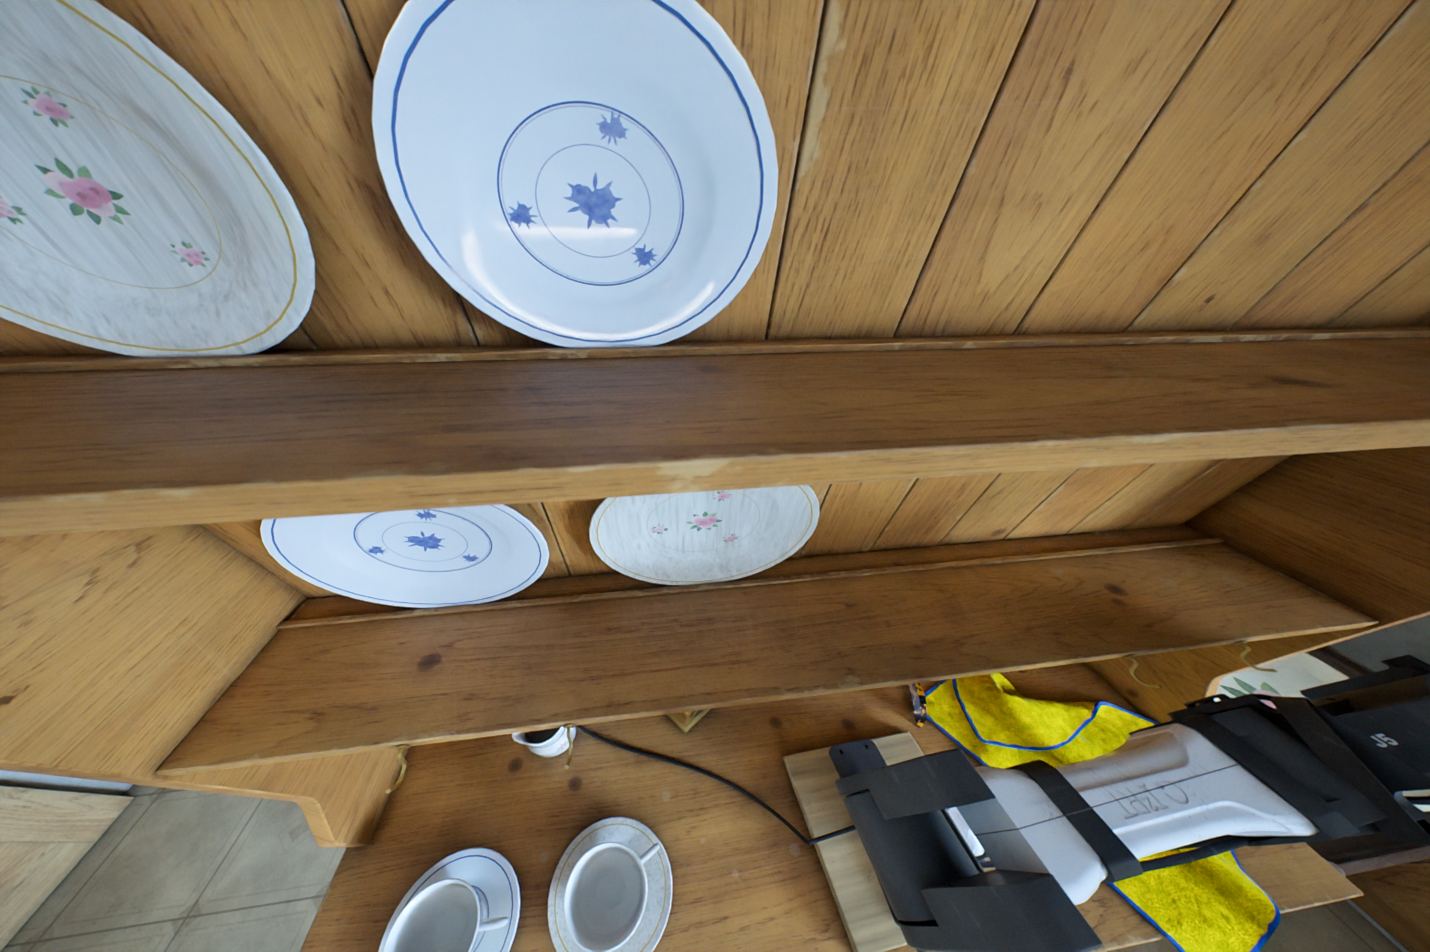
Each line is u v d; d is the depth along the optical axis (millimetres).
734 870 461
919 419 143
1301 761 243
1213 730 257
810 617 406
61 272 184
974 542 513
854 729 596
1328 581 434
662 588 433
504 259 199
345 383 177
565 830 492
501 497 116
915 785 245
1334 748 243
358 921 425
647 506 366
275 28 147
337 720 316
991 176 210
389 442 124
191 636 317
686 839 485
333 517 324
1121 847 206
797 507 378
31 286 181
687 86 163
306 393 165
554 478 113
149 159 164
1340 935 886
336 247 199
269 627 381
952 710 618
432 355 206
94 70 142
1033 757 562
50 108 151
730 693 337
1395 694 241
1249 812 222
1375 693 250
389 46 143
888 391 171
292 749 298
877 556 487
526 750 569
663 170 186
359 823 467
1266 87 196
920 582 449
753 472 121
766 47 166
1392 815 219
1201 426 139
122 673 274
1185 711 285
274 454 117
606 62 157
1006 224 229
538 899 440
